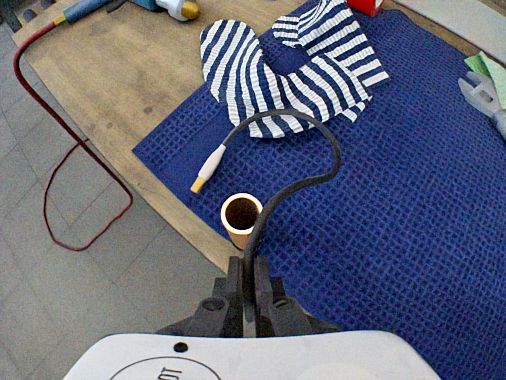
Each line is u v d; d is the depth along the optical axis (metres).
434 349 0.166
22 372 0.668
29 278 0.901
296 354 0.062
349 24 0.312
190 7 0.357
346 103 0.285
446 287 0.194
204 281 0.948
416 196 0.242
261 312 0.102
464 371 0.150
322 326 0.088
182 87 0.320
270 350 0.065
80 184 1.150
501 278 0.190
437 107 0.298
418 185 0.248
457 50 0.353
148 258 0.989
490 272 0.195
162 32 0.376
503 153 0.262
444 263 0.206
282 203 0.244
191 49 0.355
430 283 0.198
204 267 0.976
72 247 0.994
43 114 1.368
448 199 0.238
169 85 0.322
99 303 0.881
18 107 1.402
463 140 0.273
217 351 0.064
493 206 0.230
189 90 0.318
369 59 0.321
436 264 0.206
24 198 1.099
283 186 0.252
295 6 0.403
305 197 0.246
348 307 0.194
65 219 1.058
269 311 0.099
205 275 0.960
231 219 0.189
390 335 0.067
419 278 0.201
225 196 0.248
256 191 0.250
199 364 0.057
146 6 0.395
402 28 0.371
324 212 0.238
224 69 0.323
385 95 0.307
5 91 1.481
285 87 0.297
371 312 0.190
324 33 0.317
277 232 0.230
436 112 0.294
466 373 0.148
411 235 0.223
